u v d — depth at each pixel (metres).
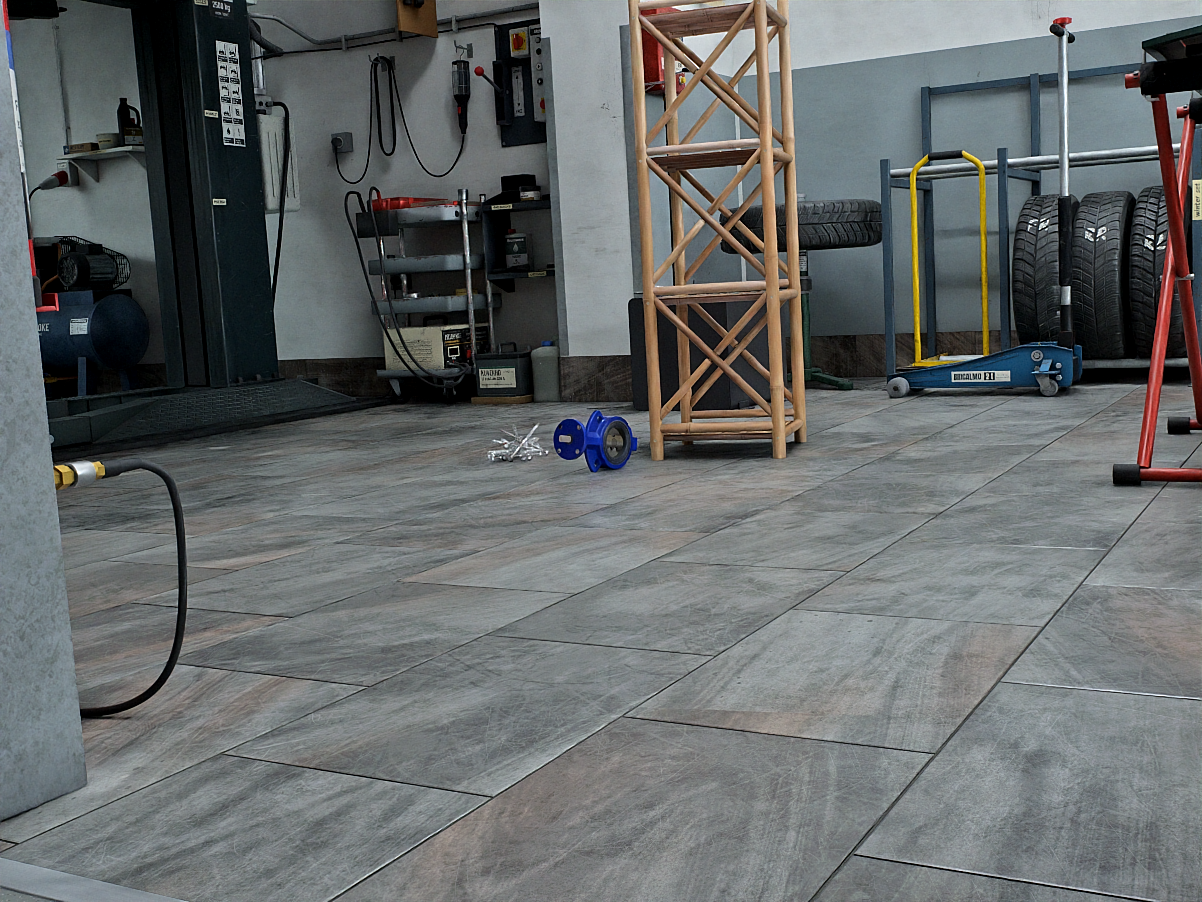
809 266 5.890
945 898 1.026
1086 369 5.389
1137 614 1.793
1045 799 1.202
